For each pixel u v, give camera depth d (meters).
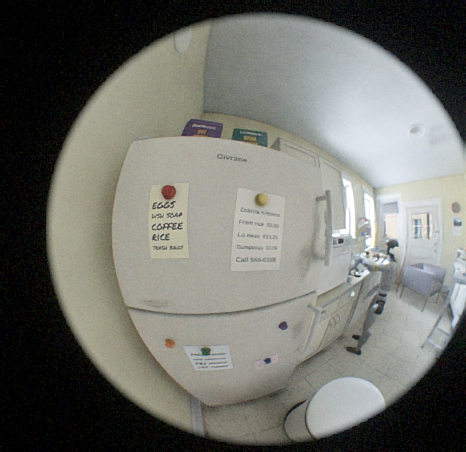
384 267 0.567
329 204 0.297
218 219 0.240
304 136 1.251
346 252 0.607
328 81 0.381
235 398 0.211
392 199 1.902
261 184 0.277
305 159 0.855
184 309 0.201
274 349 0.301
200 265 0.224
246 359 0.257
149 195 0.175
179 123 0.451
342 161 1.658
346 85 0.350
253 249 0.269
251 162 0.266
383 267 0.571
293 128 1.127
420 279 0.694
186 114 0.479
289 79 0.455
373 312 0.566
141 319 0.143
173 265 0.199
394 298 1.120
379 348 0.437
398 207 1.810
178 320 0.191
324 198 0.315
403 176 1.288
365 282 0.862
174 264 0.201
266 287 0.284
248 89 0.584
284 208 0.301
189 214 0.215
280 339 0.309
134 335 0.139
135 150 0.140
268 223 0.283
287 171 0.308
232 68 0.335
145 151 0.155
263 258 0.279
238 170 0.254
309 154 0.868
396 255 1.781
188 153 0.205
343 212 1.062
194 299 0.214
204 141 0.217
